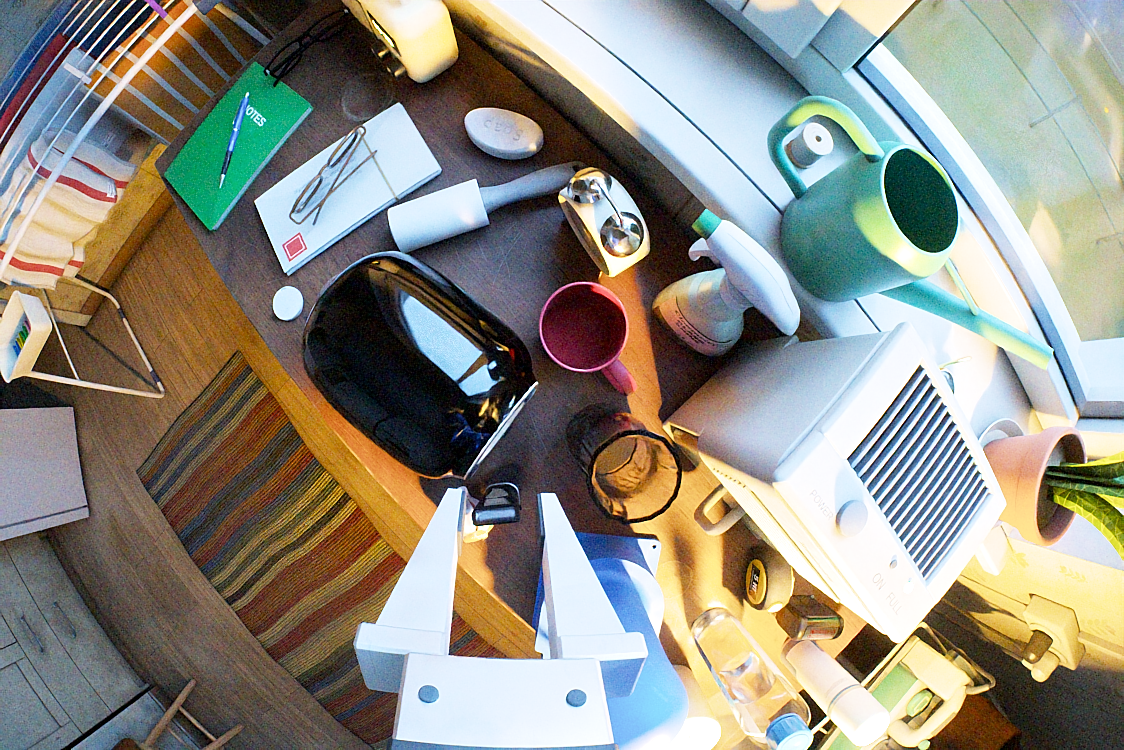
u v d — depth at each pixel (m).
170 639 1.271
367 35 0.583
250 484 1.344
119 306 1.391
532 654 1.304
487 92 0.573
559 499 0.525
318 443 1.367
